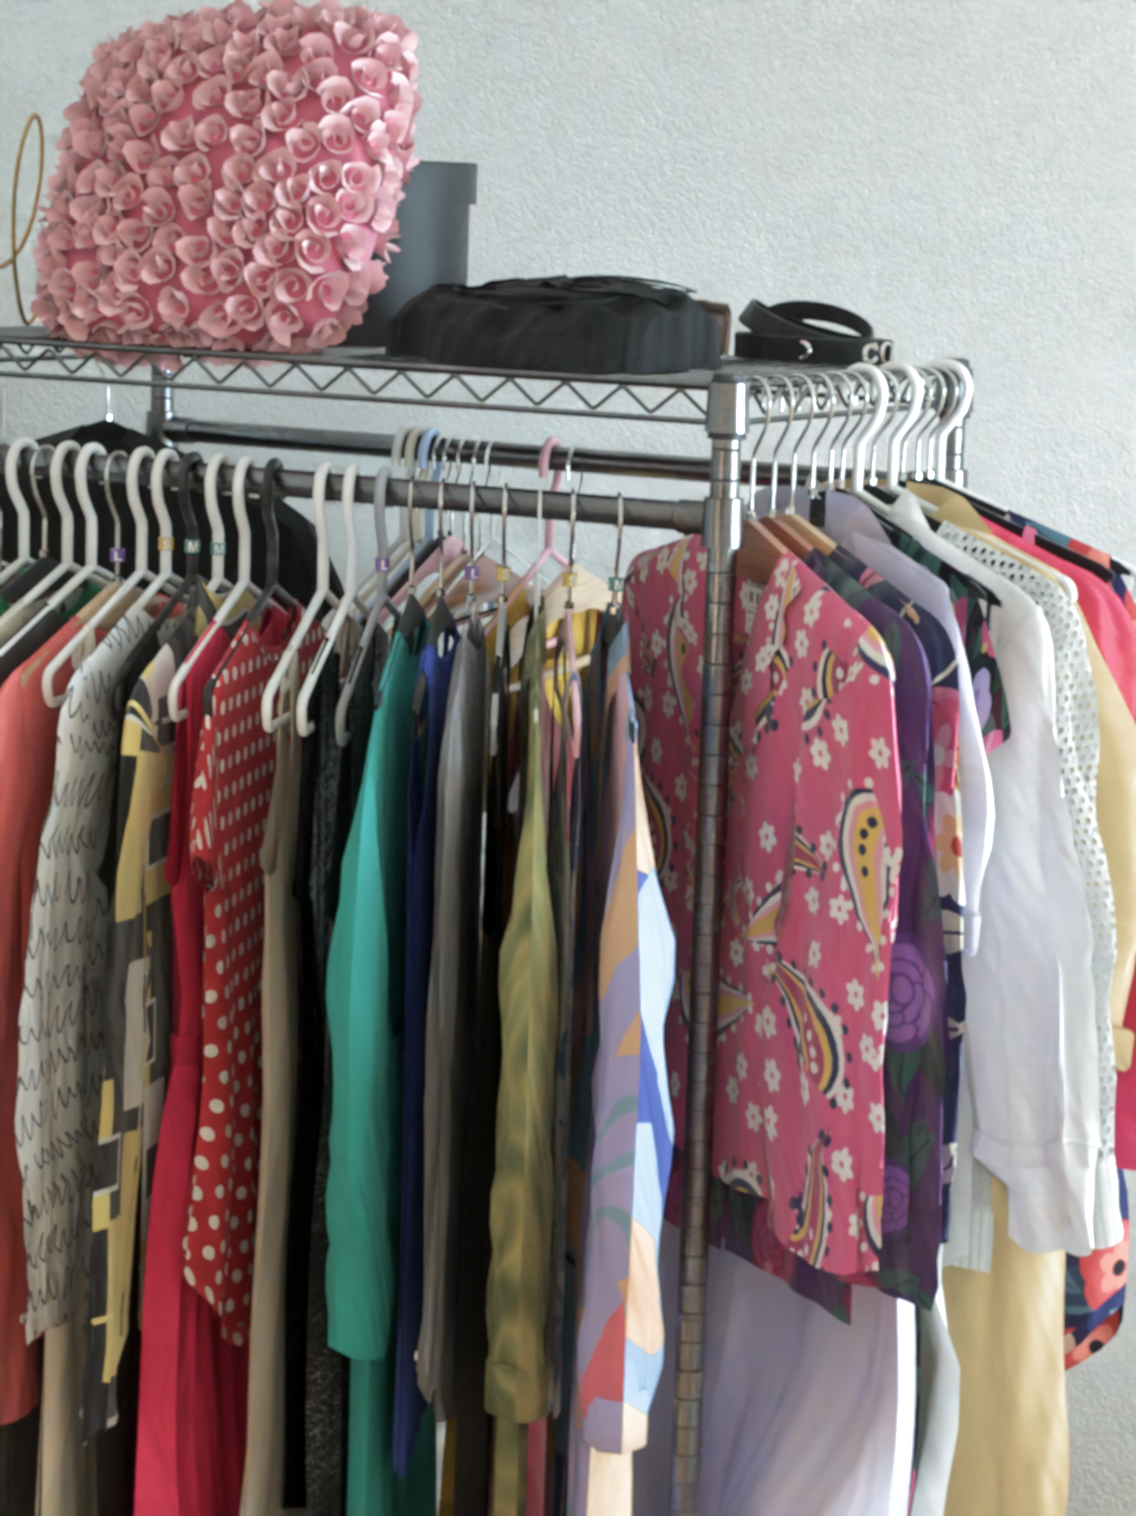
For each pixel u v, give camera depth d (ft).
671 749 10.214
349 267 10.444
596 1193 9.001
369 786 9.350
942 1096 9.427
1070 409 12.476
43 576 10.758
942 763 9.364
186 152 10.613
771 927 9.637
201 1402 10.458
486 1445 9.810
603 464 11.446
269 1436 10.065
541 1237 9.249
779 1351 10.444
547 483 12.886
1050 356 12.463
